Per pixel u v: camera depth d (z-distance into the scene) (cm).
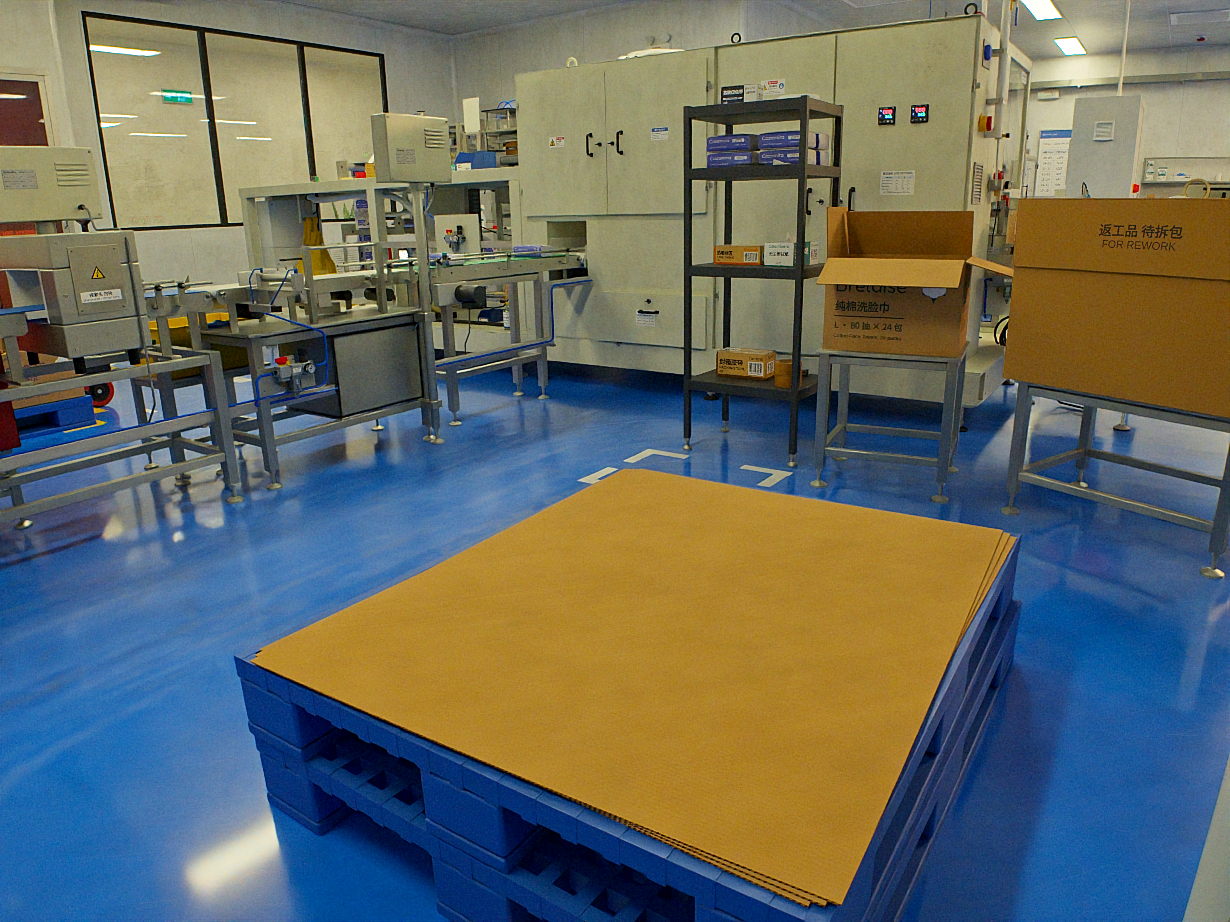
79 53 614.1
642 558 164.4
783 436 365.6
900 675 121.0
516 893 105.4
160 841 131.9
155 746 156.8
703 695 117.4
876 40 342.4
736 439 362.4
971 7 807.7
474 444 363.3
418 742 109.4
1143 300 218.3
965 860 125.3
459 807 107.5
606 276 451.3
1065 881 120.1
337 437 379.9
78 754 154.1
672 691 118.6
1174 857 123.3
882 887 100.8
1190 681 170.2
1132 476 302.2
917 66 336.0
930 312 267.6
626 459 336.3
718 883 85.2
